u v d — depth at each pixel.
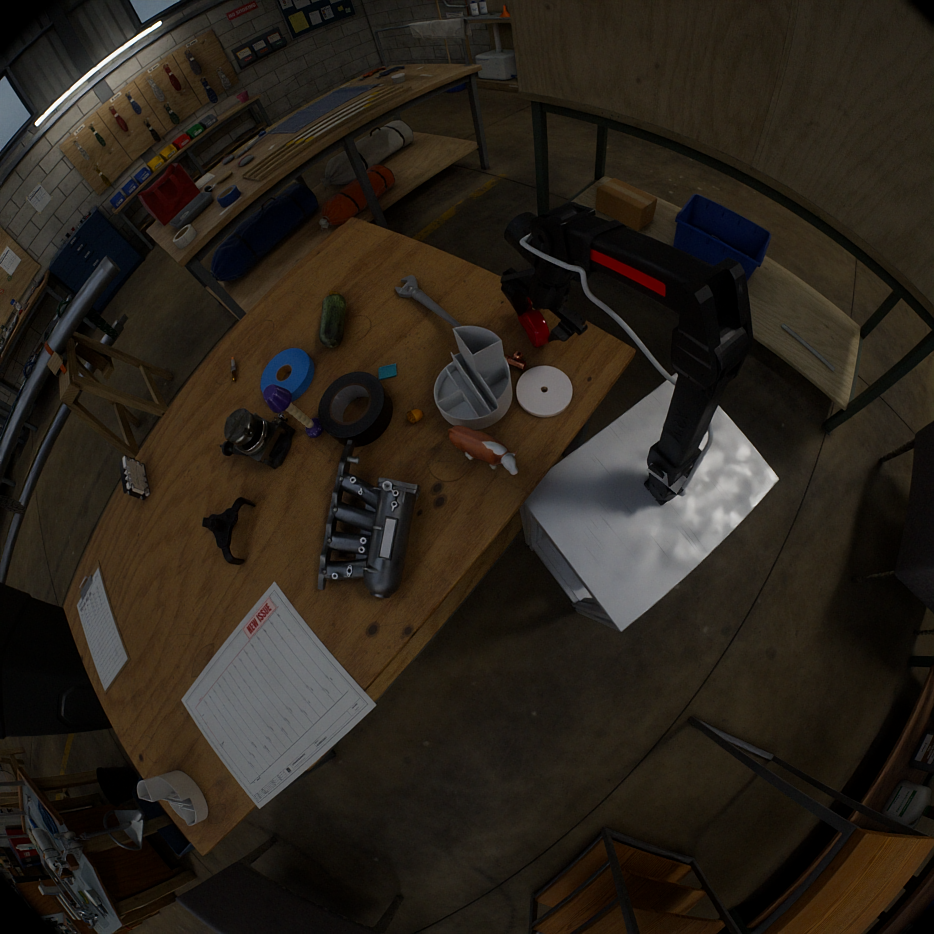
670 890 0.663
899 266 0.576
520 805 1.081
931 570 0.656
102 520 0.776
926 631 0.852
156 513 0.747
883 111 0.265
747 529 1.294
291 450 0.738
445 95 2.891
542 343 0.699
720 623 1.203
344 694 0.573
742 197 1.897
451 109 2.704
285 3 1.792
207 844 0.457
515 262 1.850
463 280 0.818
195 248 1.153
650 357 0.470
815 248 1.698
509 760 1.152
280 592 0.646
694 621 1.224
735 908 0.651
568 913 0.690
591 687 1.207
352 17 2.526
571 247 0.426
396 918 0.886
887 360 1.394
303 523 0.684
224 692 0.590
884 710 0.866
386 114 1.408
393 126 1.976
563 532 0.680
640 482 0.689
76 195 1.771
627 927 0.437
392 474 0.691
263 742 0.551
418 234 2.029
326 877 0.988
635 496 0.682
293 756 0.539
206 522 0.664
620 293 1.709
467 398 0.667
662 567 0.635
